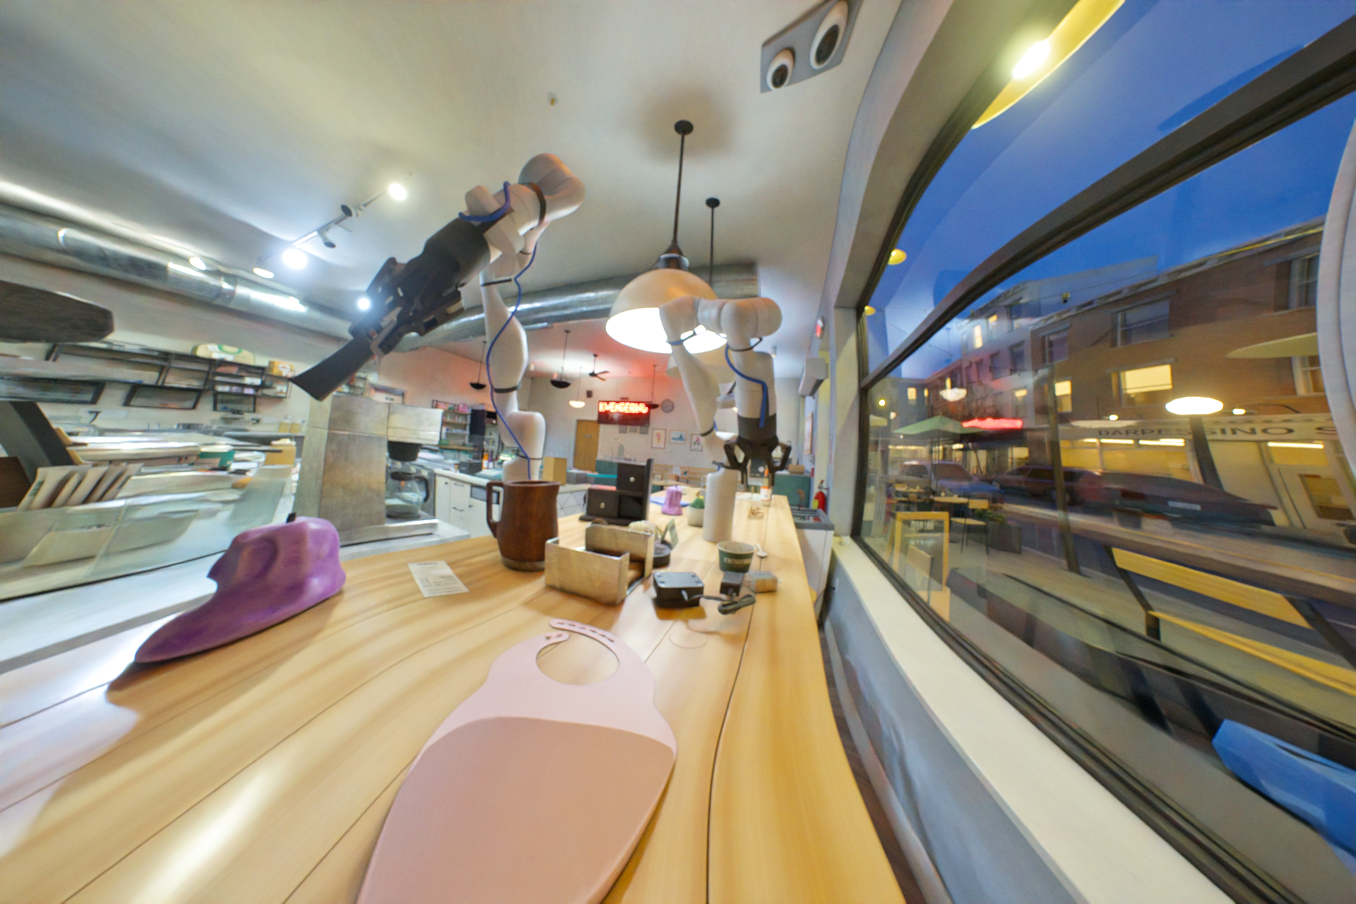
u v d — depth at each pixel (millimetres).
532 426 761
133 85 1817
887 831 835
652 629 423
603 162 1990
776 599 537
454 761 163
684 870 144
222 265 3414
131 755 208
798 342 5531
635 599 522
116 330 3430
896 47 1044
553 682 270
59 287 3323
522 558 569
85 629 484
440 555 556
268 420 4042
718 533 934
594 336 6208
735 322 500
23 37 1795
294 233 2646
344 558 668
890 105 1017
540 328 4357
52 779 208
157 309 3546
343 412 705
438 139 1647
